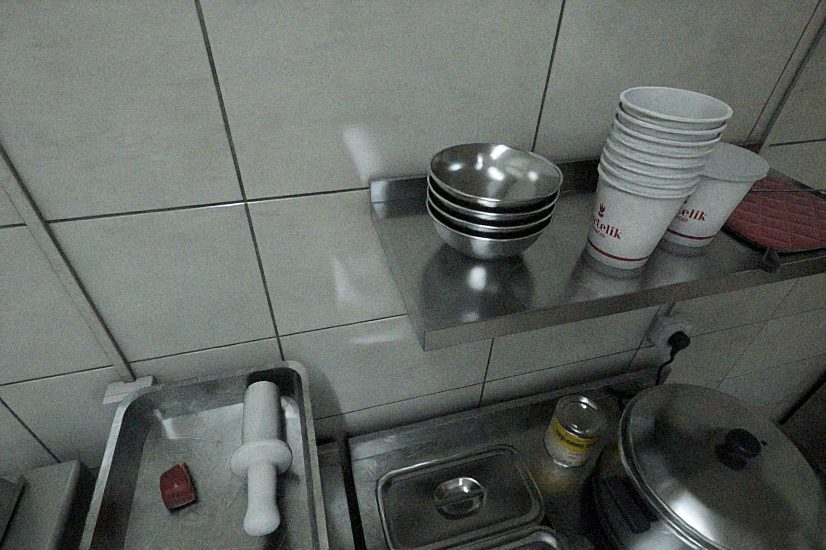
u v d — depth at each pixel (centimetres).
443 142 58.5
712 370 124.5
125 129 47.5
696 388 83.2
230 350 71.0
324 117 52.4
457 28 50.3
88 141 47.2
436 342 43.0
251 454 51.7
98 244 54.4
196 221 56.0
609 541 83.3
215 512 52.3
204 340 68.3
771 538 62.1
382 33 48.5
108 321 61.6
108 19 41.4
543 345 94.1
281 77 48.5
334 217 61.1
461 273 48.4
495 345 89.5
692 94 44.1
